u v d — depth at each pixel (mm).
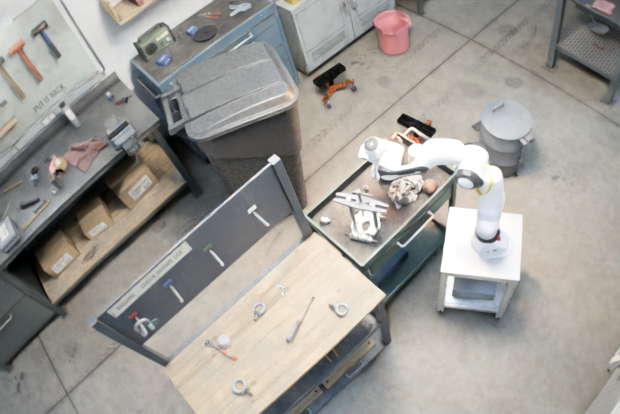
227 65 2738
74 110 3279
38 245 3613
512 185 3325
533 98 3698
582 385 2503
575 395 2483
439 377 2745
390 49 4187
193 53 3210
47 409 3050
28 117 3032
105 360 3199
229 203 1859
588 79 3702
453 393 2675
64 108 3065
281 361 2103
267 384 2056
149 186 3628
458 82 3929
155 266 1760
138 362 3151
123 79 3492
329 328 2145
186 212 3753
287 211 2171
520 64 3921
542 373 2609
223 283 3363
